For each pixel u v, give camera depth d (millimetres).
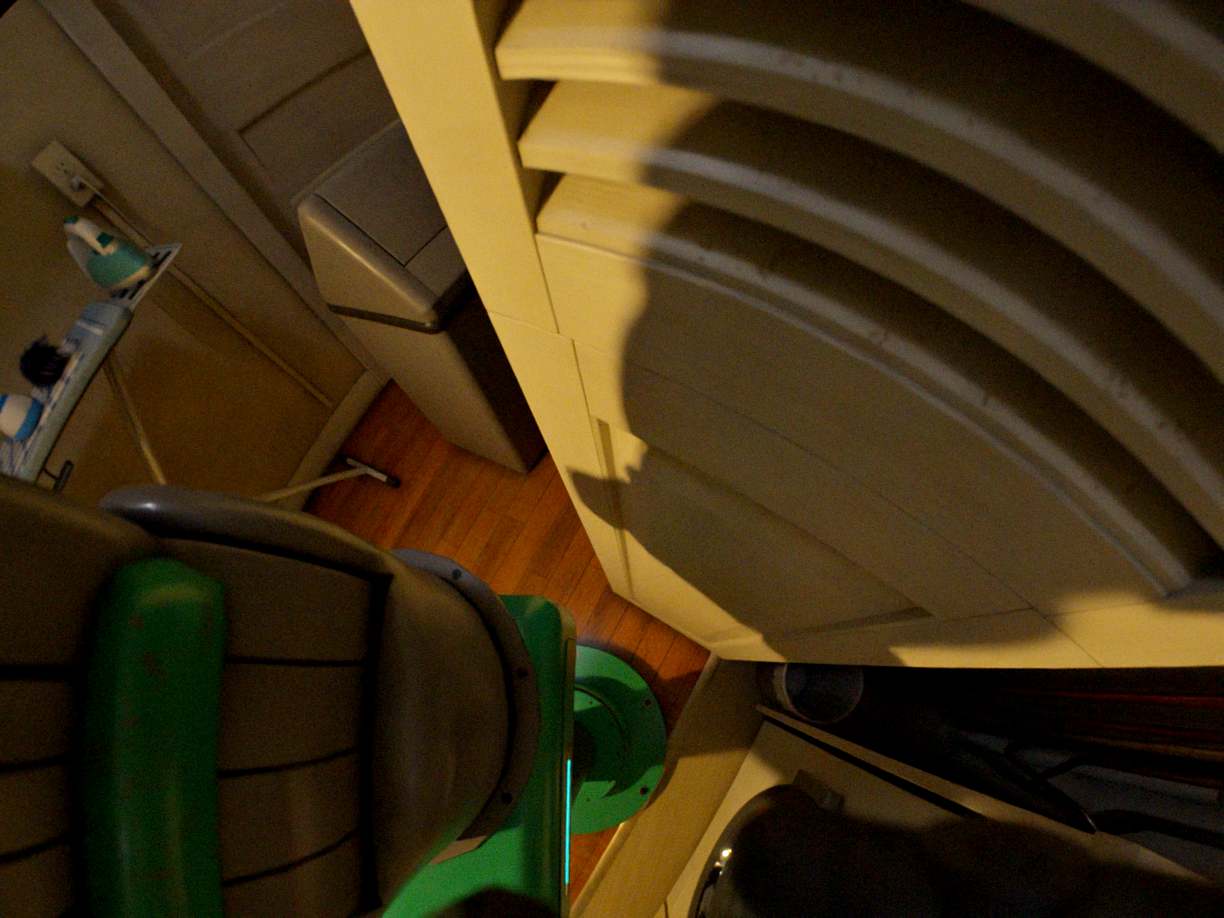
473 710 133
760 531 235
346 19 435
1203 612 60
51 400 294
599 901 895
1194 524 57
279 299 777
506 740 162
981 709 614
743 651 688
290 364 917
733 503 228
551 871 171
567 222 101
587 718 867
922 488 116
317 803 83
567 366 181
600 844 931
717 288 98
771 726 890
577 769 635
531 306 149
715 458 186
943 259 58
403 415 1251
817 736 603
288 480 1108
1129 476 65
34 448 277
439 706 116
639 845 924
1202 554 58
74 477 492
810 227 68
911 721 938
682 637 1033
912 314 78
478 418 869
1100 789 452
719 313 105
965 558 129
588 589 1075
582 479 336
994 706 623
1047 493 81
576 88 66
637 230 95
